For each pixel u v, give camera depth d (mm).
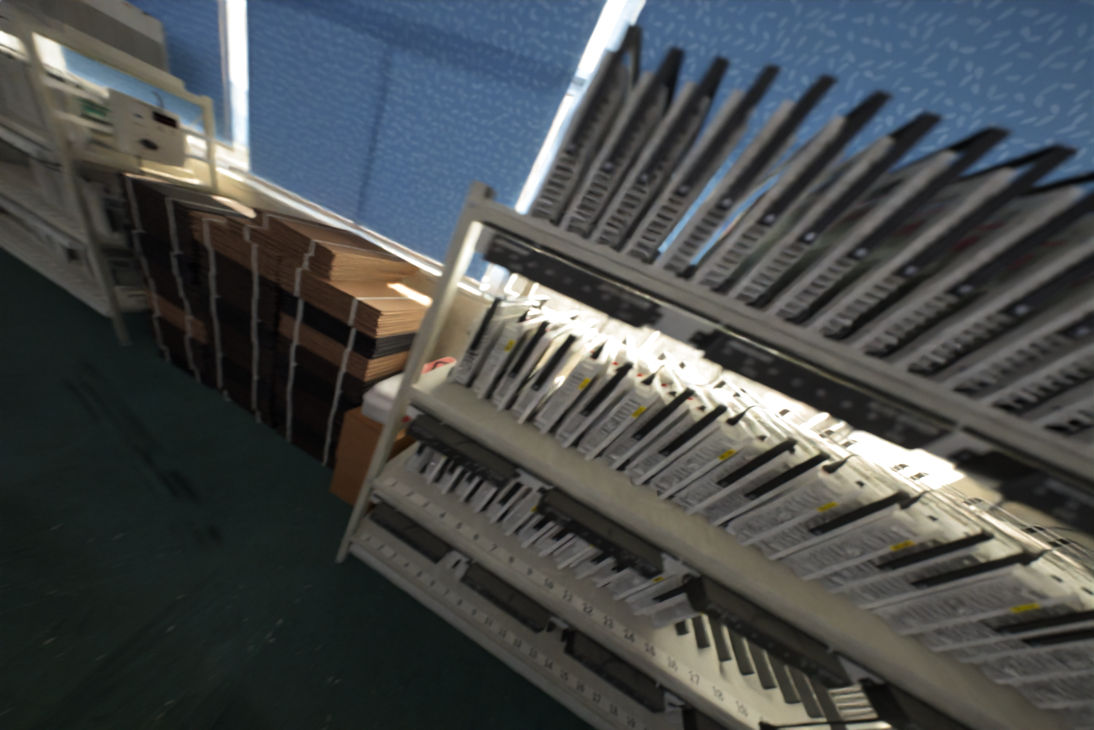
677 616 719
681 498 599
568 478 562
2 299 1653
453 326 1515
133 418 1352
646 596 749
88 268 1664
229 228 1050
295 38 1185
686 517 586
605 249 386
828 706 737
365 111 1196
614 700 907
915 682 463
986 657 499
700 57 801
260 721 782
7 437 1110
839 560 516
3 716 661
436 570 1039
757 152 364
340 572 1139
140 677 771
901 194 330
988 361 354
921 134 310
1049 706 486
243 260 1109
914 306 359
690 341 375
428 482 879
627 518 547
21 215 1423
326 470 1494
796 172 349
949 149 336
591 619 721
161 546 1008
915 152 731
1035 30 614
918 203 326
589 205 455
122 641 809
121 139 1233
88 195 1373
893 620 533
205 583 970
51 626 787
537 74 945
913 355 377
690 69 817
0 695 680
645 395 534
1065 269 319
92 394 1377
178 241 1224
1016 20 617
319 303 1040
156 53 1289
